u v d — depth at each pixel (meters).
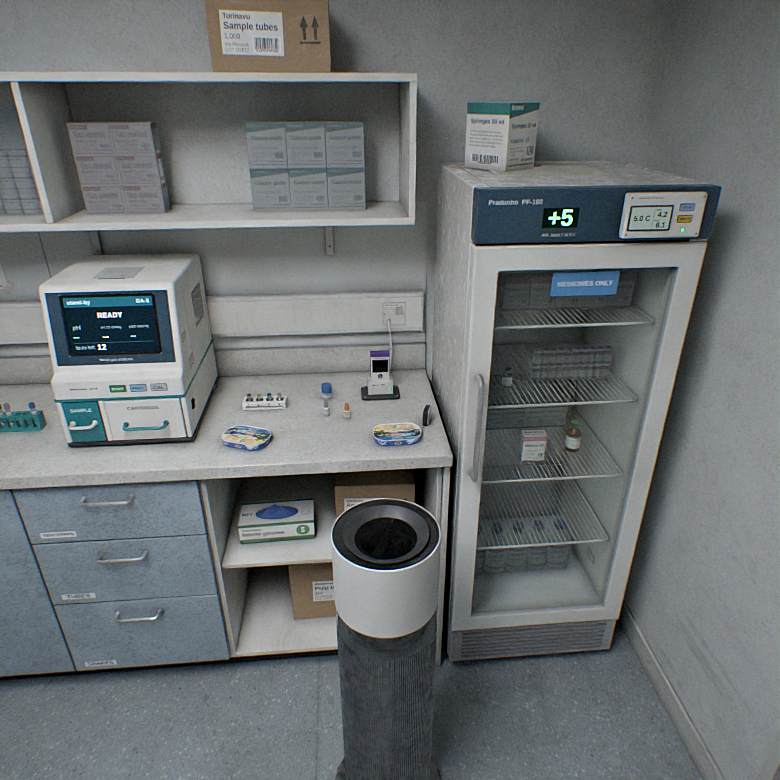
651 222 1.376
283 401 1.912
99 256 1.840
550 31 1.748
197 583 1.828
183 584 1.825
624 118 1.875
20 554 1.720
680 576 1.846
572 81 1.814
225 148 1.812
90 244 1.899
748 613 1.532
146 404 1.658
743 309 1.503
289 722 1.911
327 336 2.112
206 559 1.789
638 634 2.113
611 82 1.825
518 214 1.364
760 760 1.509
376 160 1.866
